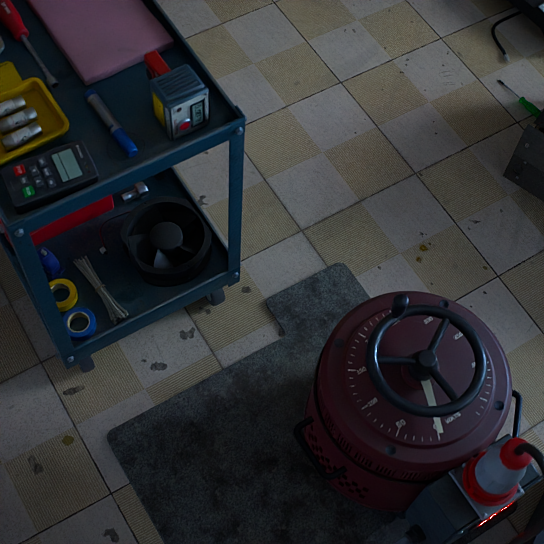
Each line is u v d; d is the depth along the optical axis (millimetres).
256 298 1815
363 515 1608
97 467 1632
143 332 1767
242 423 1680
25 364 1721
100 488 1614
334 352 1408
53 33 1341
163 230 1670
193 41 2136
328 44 2153
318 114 2048
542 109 2093
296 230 1897
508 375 1407
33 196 1192
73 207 1205
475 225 1927
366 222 1915
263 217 1908
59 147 1233
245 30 2161
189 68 1239
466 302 1836
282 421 1686
